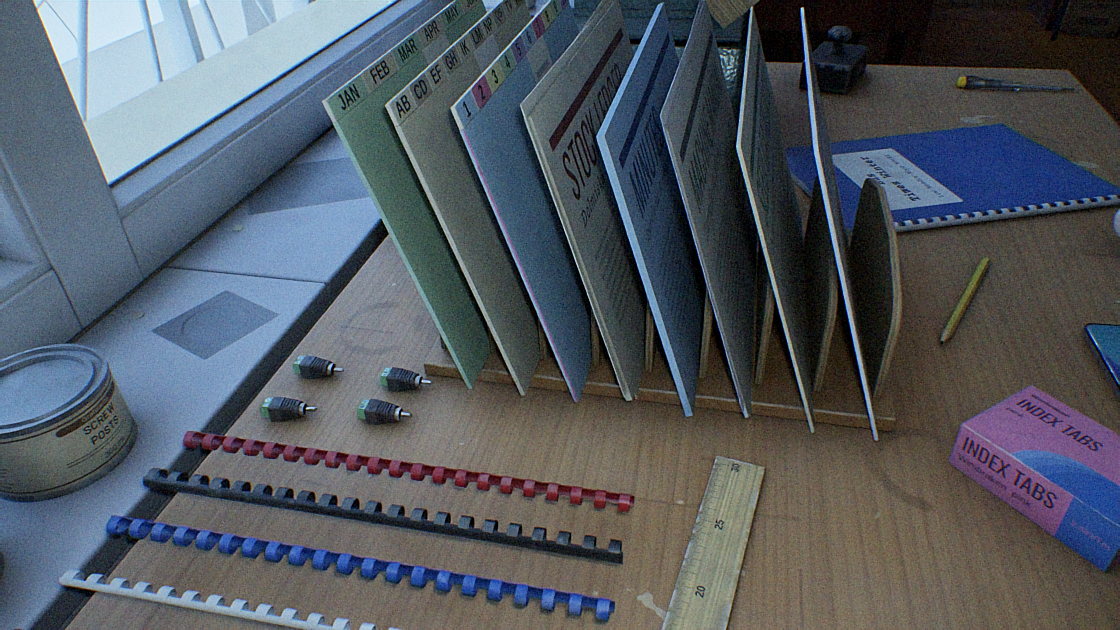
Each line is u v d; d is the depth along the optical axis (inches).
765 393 22.11
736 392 22.18
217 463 21.25
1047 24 144.29
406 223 20.78
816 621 16.79
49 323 25.25
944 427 21.45
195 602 16.30
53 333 25.44
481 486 18.65
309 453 19.57
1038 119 38.69
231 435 22.14
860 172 34.10
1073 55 132.86
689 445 21.19
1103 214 30.76
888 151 35.76
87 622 17.42
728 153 25.59
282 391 23.64
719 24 31.21
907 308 26.07
